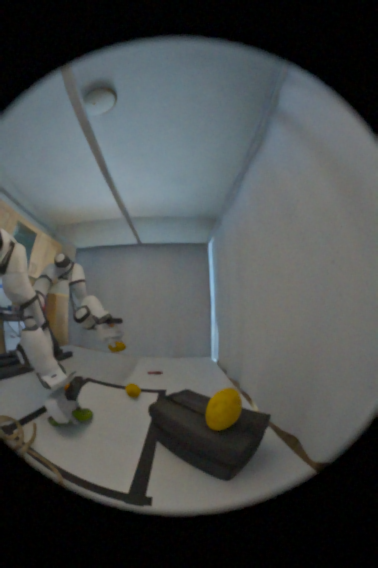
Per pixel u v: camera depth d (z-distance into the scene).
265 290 0.443
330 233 0.184
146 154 1.167
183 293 1.212
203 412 0.209
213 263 1.225
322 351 0.192
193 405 0.238
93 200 1.769
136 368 0.812
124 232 2.242
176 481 0.079
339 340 0.149
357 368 0.077
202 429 0.165
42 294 0.620
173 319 1.179
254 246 0.530
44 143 0.618
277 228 0.366
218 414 0.151
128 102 0.549
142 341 1.128
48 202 1.532
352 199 0.106
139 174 1.438
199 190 1.741
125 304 1.180
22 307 0.288
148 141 1.008
